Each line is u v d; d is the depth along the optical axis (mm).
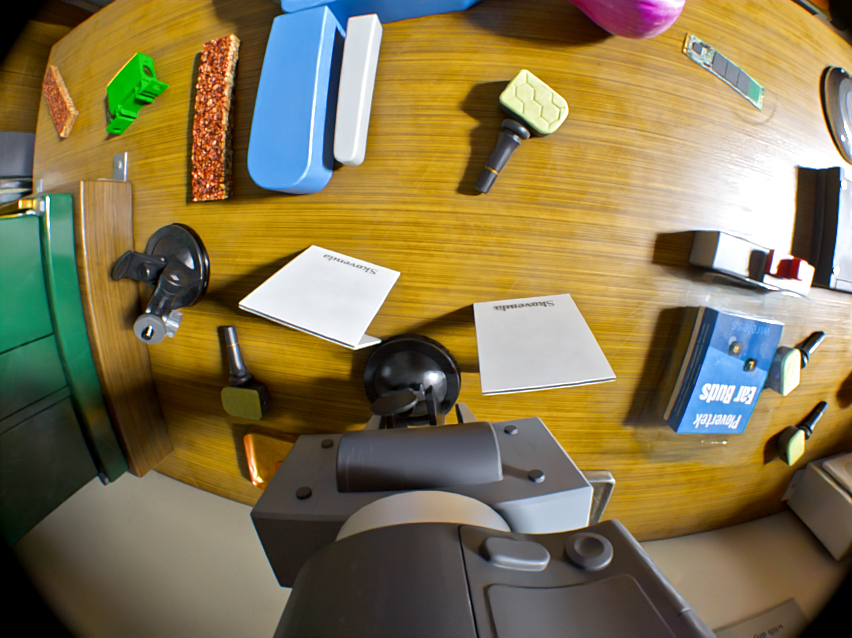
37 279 148
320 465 123
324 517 94
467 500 91
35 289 147
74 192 168
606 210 194
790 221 178
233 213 217
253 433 244
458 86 185
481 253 208
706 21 152
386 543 63
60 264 163
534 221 201
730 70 157
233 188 212
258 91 161
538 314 194
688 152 179
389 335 227
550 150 190
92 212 181
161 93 198
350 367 235
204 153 197
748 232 185
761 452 224
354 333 156
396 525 69
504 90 168
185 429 272
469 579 53
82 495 220
